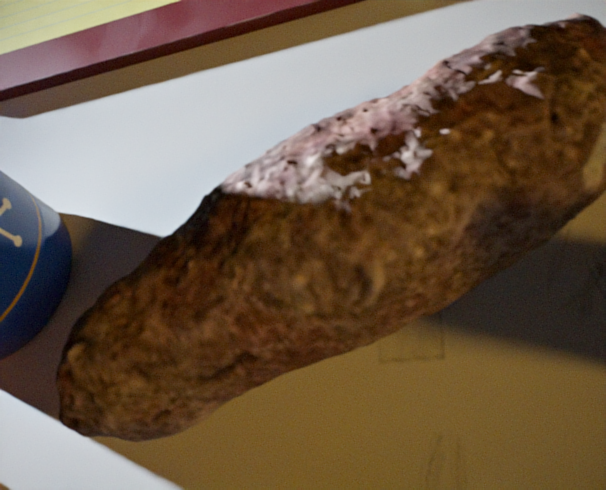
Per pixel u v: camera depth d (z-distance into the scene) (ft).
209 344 0.522
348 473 0.601
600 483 0.535
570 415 0.563
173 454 0.664
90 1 1.006
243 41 0.893
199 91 0.878
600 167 0.524
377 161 0.494
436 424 0.595
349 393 0.634
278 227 0.499
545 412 0.571
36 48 0.995
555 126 0.489
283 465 0.624
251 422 0.652
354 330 0.523
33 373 0.764
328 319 0.509
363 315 0.512
